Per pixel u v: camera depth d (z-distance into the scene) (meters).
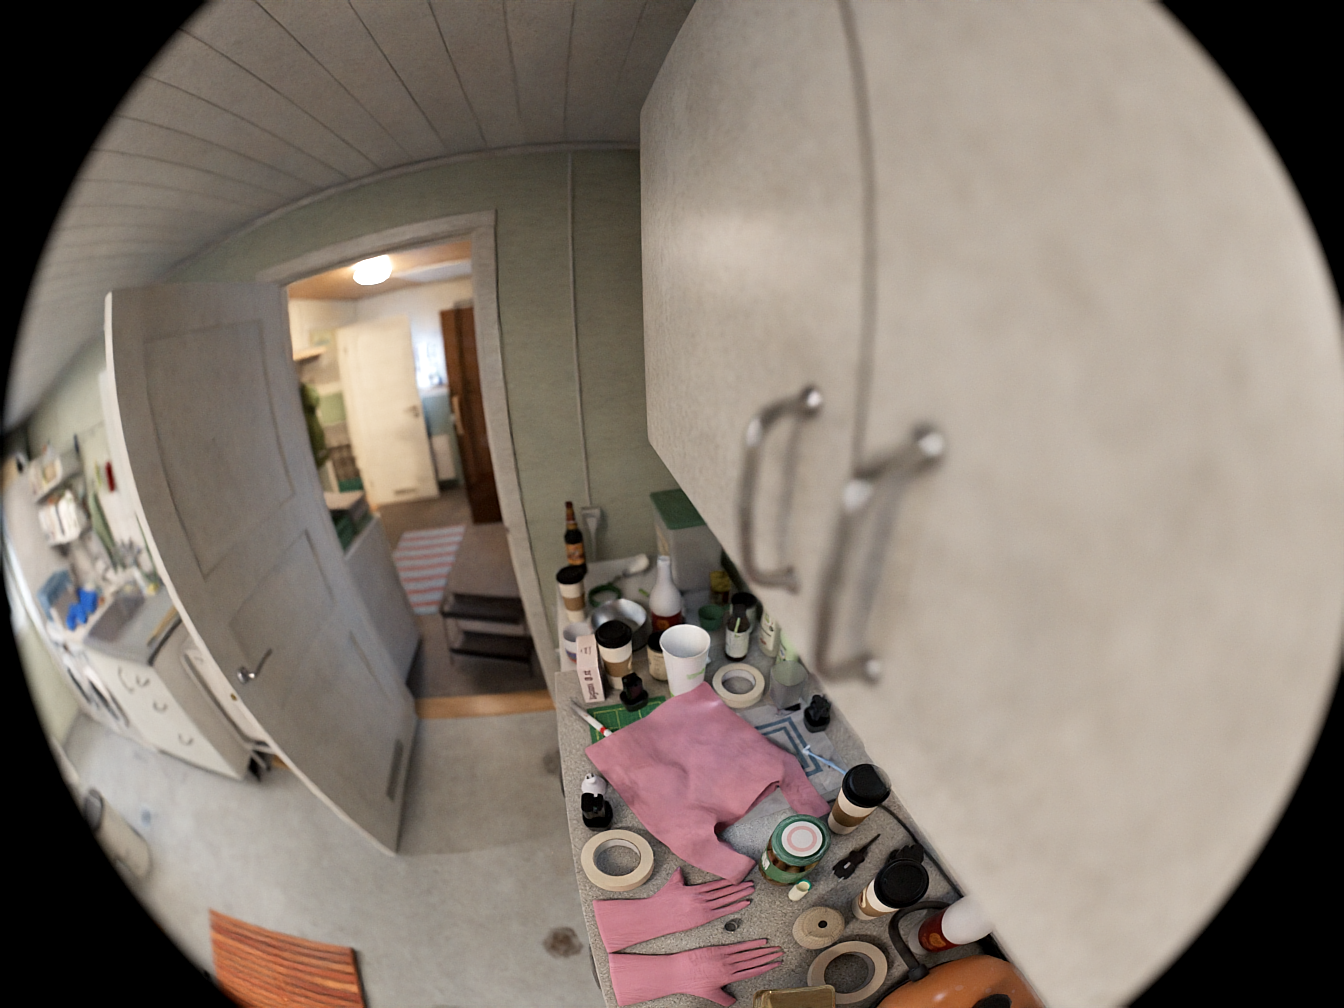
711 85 0.277
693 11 0.261
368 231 0.921
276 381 0.922
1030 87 0.057
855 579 0.219
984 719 0.126
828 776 0.675
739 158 0.267
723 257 0.335
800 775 0.679
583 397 1.342
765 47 0.183
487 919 0.818
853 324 0.192
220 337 0.616
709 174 0.328
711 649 1.043
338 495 1.745
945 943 0.248
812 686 0.906
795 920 0.409
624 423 1.413
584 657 0.861
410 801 1.216
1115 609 0.076
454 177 0.944
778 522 0.307
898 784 0.176
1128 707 0.065
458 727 1.645
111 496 0.674
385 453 3.833
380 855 0.929
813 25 0.133
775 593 0.324
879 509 0.194
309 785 0.718
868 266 0.173
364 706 1.211
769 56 0.184
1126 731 0.063
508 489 1.373
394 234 0.947
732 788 0.656
